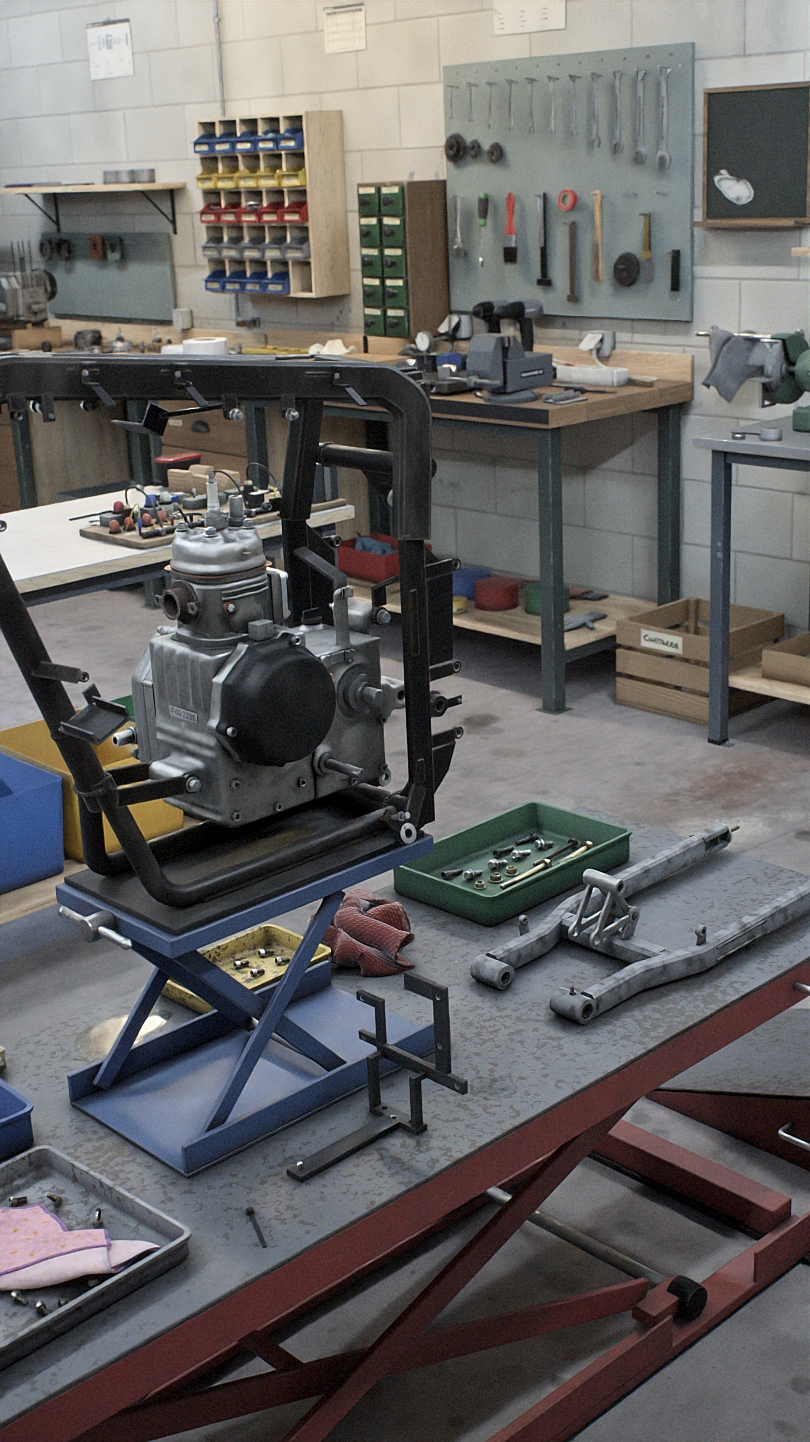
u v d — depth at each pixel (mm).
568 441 5614
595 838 2671
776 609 5178
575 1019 2140
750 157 4844
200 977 1848
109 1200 1807
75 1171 1842
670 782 4512
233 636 1843
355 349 6206
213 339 6001
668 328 5213
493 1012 2188
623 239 5216
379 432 6195
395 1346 1984
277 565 6056
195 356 1852
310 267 6194
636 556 5525
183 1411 1820
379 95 5849
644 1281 2389
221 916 1828
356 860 1951
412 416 1882
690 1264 2572
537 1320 2230
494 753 4788
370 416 5378
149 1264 1681
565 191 5280
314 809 2100
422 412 1887
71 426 7128
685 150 4977
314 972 2240
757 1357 2370
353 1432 2264
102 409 7214
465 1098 1992
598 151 5203
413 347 5657
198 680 1835
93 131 7074
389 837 2003
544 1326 2244
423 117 5728
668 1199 2733
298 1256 1730
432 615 1955
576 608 5465
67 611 6536
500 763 4708
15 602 1683
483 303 5434
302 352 6242
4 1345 1561
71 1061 2114
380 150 5910
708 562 5320
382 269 5758
